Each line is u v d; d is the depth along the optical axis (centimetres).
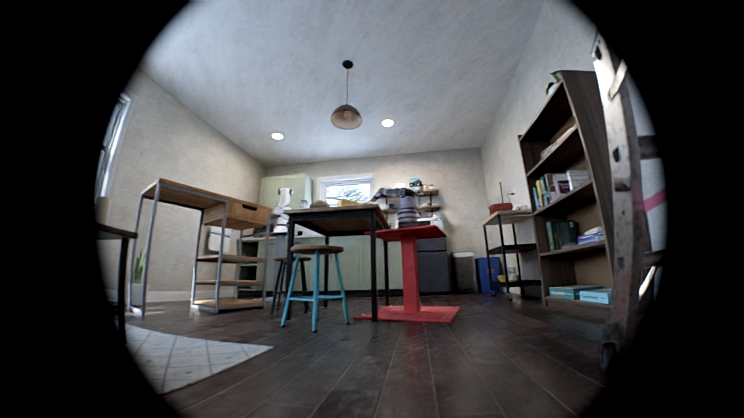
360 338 112.3
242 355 81.9
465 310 188.1
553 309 159.3
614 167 51.8
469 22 206.6
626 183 47.1
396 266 348.2
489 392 53.0
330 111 330.9
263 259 235.3
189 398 46.9
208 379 59.7
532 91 230.3
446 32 218.0
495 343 93.3
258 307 229.9
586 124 126.7
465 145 428.9
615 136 49.1
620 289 52.8
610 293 114.0
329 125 362.1
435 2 189.0
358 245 361.8
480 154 432.8
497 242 375.2
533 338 94.7
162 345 83.4
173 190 182.6
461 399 51.0
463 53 241.7
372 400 52.7
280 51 232.2
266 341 105.4
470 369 68.6
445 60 251.3
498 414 43.1
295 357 84.1
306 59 244.8
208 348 87.3
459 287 354.5
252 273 421.2
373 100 312.5
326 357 84.7
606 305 111.6
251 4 180.3
